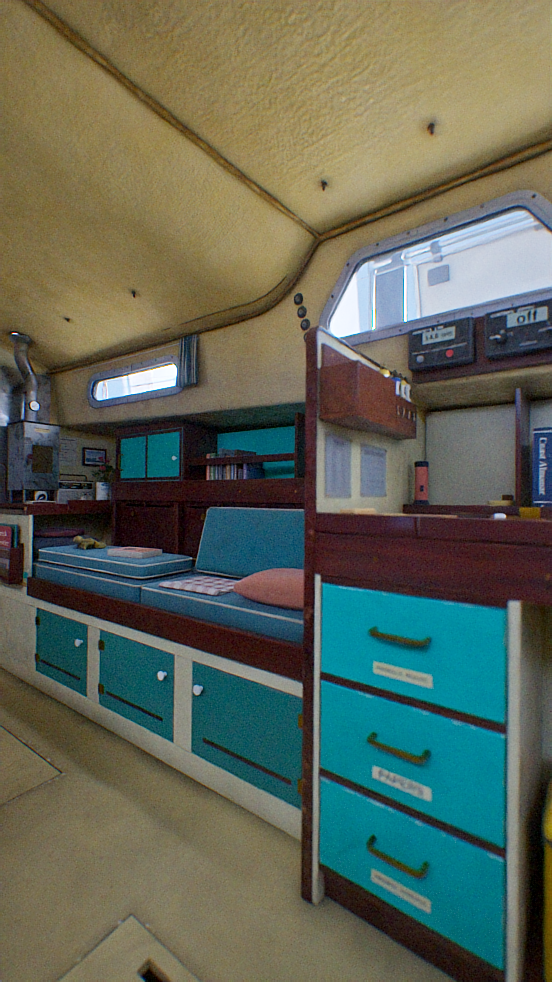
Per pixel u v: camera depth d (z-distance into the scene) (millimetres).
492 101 955
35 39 905
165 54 947
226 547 1606
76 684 1685
